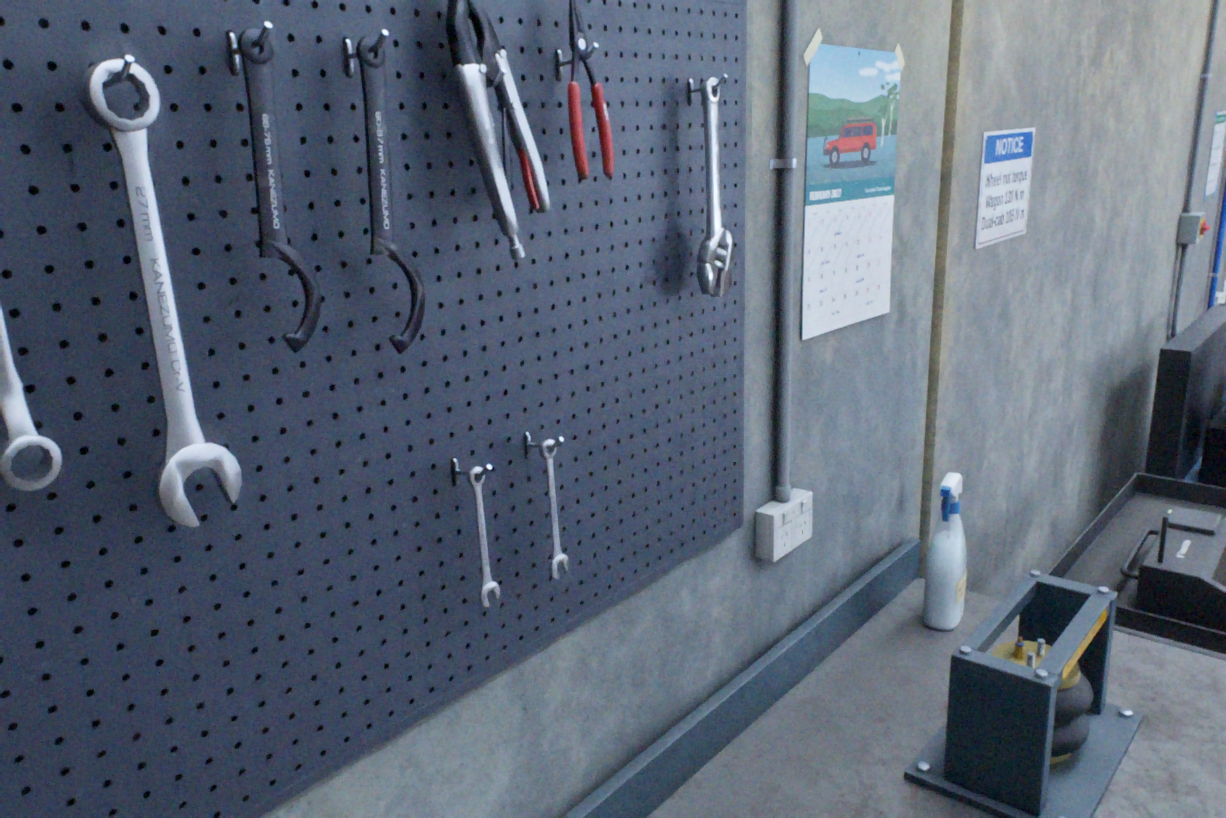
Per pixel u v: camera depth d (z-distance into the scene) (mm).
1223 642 1801
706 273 1164
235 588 794
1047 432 2618
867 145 1569
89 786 728
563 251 1032
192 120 711
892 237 1697
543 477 1061
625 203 1098
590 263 1068
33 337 652
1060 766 1366
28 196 638
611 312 1108
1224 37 3555
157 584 743
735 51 1218
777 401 1461
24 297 645
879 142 1600
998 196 2054
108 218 677
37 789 700
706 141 1145
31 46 627
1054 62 2202
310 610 853
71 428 679
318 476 839
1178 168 3330
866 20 1506
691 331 1236
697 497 1305
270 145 722
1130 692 1554
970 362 2088
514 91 892
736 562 1452
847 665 1648
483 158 872
